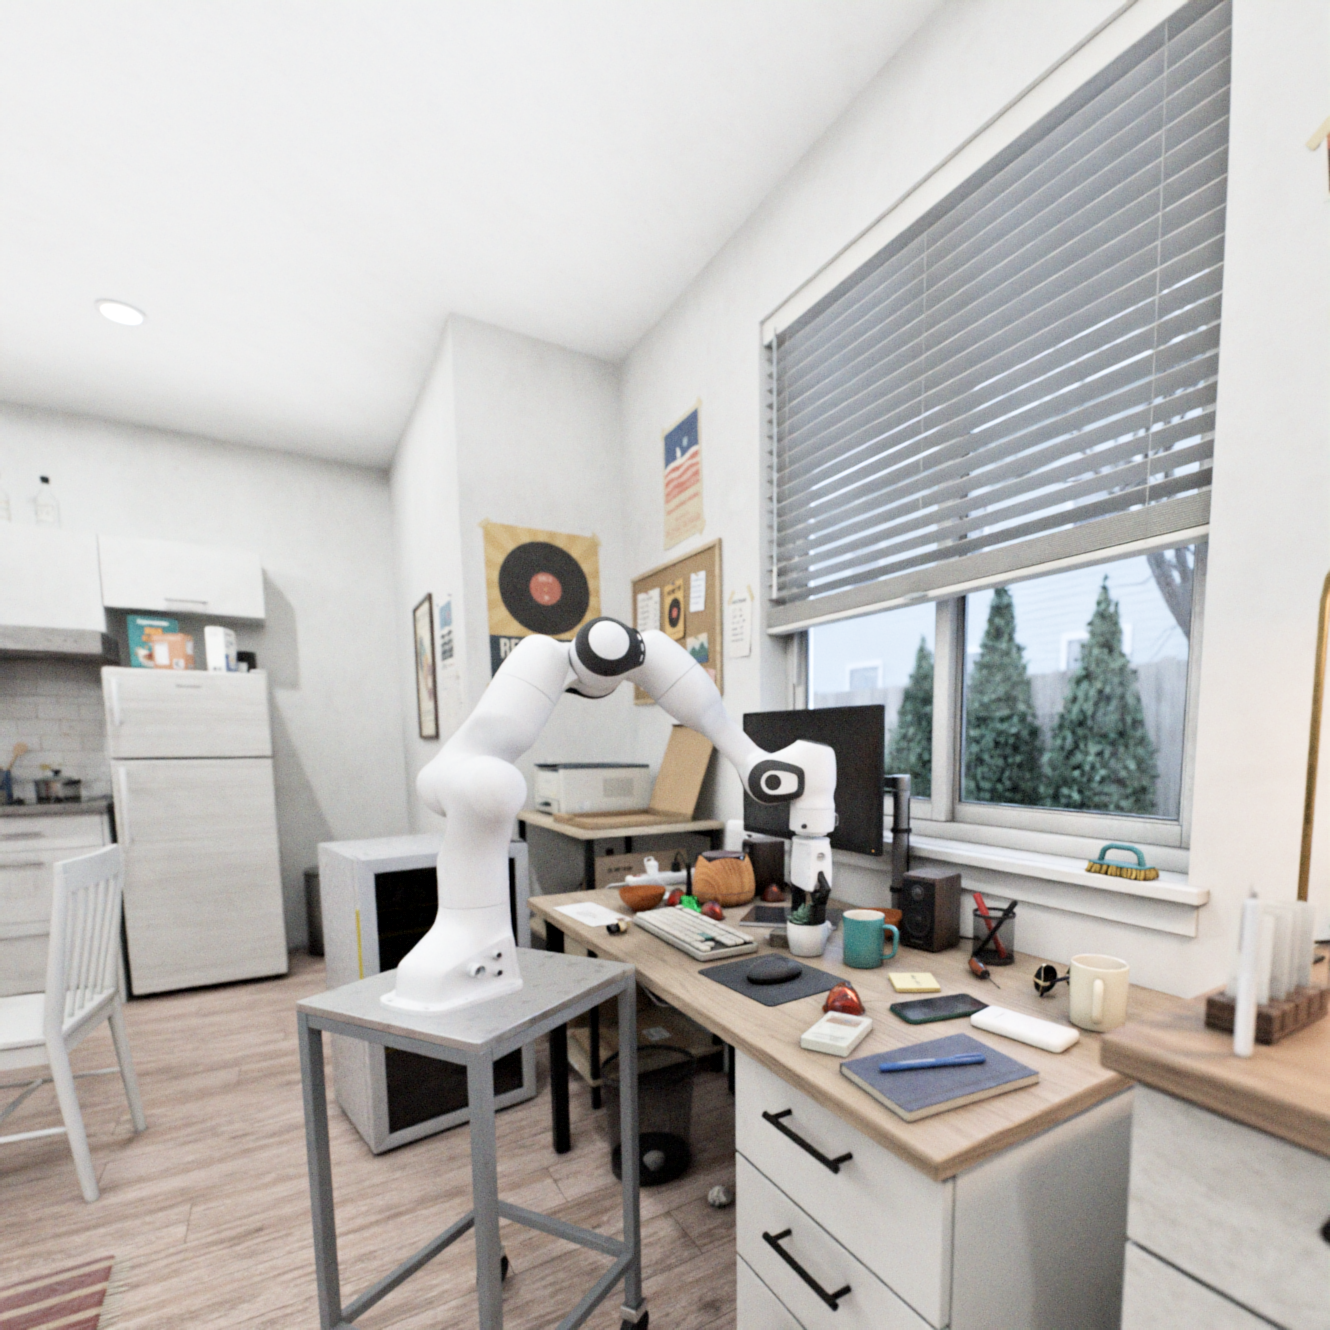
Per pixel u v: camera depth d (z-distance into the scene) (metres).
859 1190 0.873
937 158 1.530
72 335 2.707
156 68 1.616
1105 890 1.298
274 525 3.829
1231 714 1.120
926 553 1.659
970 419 1.546
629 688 3.048
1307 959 0.694
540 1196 1.826
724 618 2.368
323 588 3.976
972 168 1.474
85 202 2.028
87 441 3.393
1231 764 1.124
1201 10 1.131
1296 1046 0.628
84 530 3.415
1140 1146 0.657
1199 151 1.152
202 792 3.246
